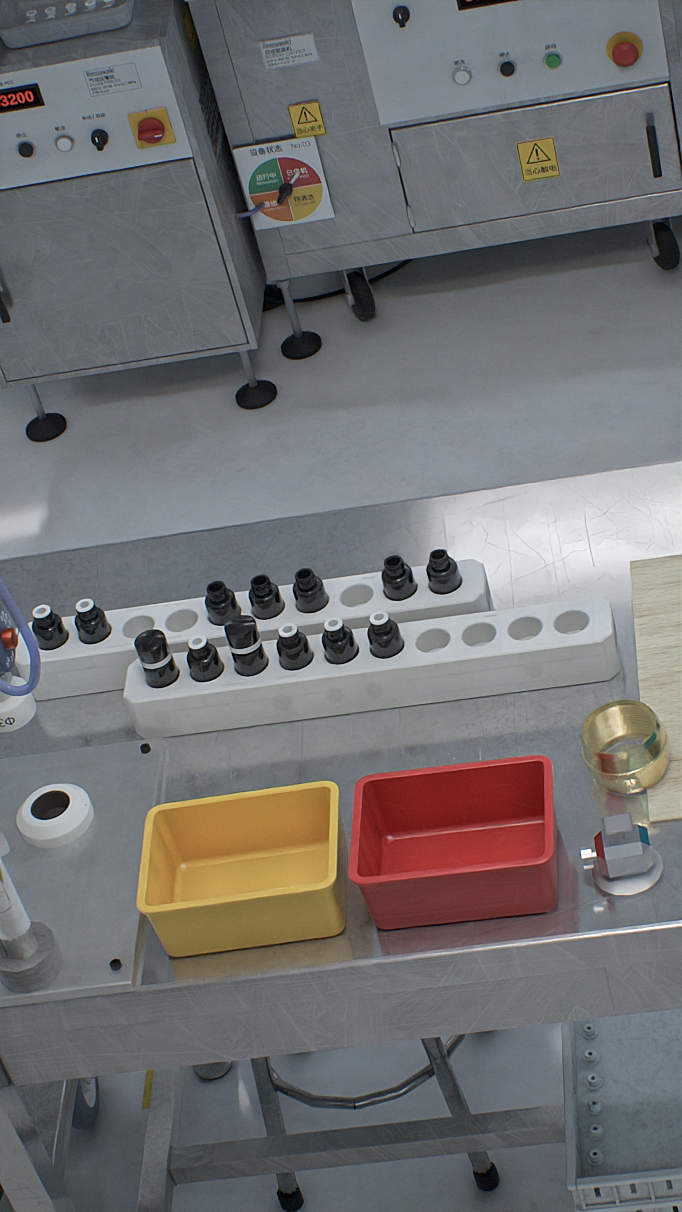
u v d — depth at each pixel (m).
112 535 3.828
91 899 2.104
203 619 2.291
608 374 3.879
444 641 2.225
